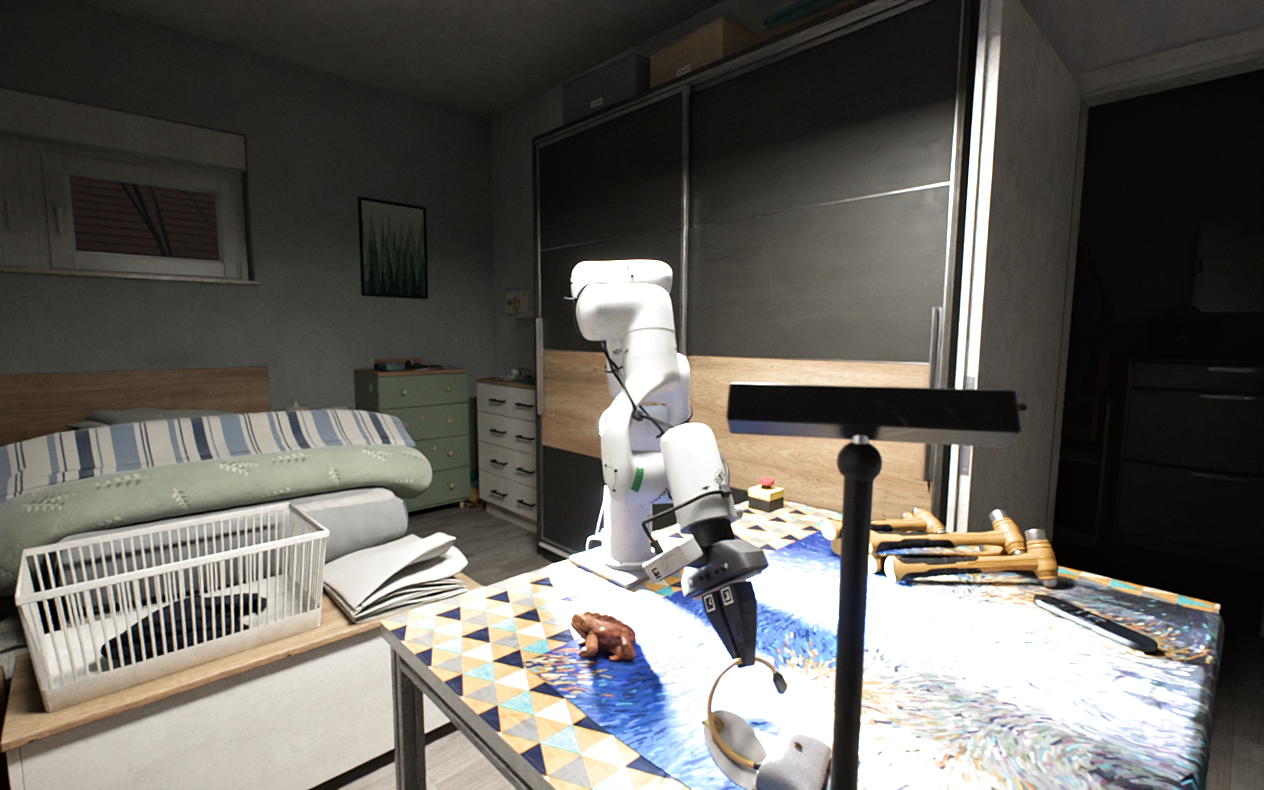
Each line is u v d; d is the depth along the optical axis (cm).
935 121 163.9
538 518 315.0
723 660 83.8
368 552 187.4
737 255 215.5
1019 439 165.5
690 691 76.6
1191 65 167.0
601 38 318.4
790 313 201.3
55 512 150.9
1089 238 359.7
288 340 359.1
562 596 104.2
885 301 177.5
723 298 221.5
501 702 74.3
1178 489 318.9
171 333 320.0
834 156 185.9
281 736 144.3
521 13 293.8
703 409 232.5
